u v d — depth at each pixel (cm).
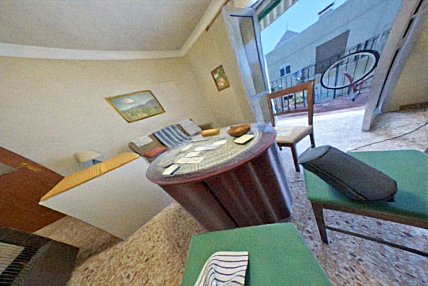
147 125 276.2
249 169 56.3
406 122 145.6
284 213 85.0
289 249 41.2
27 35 173.5
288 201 87.5
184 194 67.1
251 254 43.1
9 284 92.0
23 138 190.8
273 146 69.5
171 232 110.2
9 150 174.7
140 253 103.9
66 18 164.5
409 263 62.2
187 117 333.0
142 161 122.4
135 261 100.0
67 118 209.3
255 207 71.6
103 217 109.2
